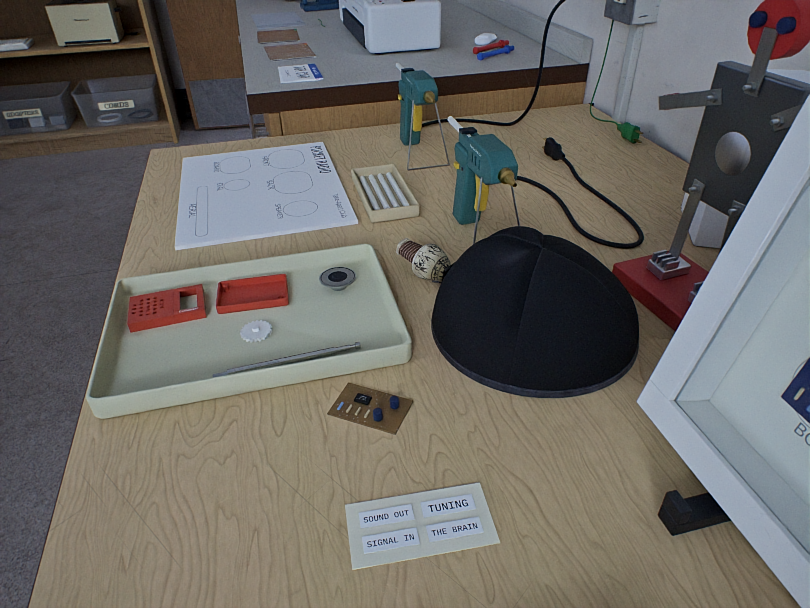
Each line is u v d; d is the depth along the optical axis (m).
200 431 0.432
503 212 0.704
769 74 0.428
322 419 0.439
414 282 0.586
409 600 0.328
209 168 0.819
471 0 1.457
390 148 0.880
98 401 0.431
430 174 0.799
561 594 0.329
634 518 0.366
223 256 0.635
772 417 0.357
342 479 0.395
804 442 0.337
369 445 0.418
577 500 0.378
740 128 0.453
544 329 0.438
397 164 0.830
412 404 0.450
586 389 0.452
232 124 3.127
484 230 0.669
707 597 0.326
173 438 0.427
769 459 0.358
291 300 0.558
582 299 0.442
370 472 0.399
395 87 0.966
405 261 0.619
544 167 0.810
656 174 0.784
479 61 1.050
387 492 0.386
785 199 0.314
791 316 0.347
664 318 0.522
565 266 0.453
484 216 0.697
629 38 0.889
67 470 0.406
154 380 0.472
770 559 0.315
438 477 0.395
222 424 0.437
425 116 1.007
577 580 0.335
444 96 0.995
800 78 0.566
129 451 0.418
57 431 1.417
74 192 2.527
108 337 0.500
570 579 0.336
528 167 0.811
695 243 0.627
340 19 1.395
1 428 1.429
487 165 0.558
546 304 0.438
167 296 0.551
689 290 0.534
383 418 0.437
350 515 0.371
